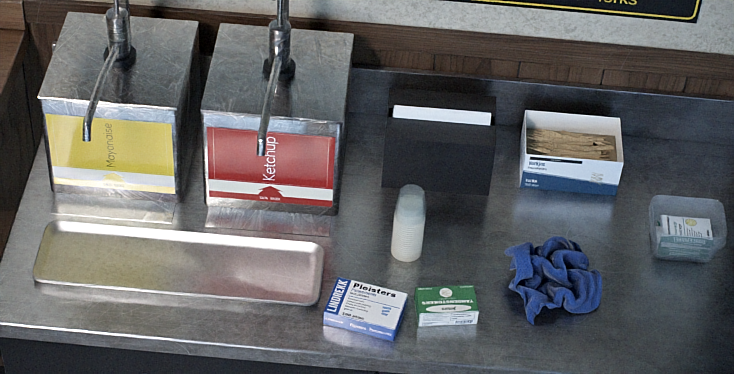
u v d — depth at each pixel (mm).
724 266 2296
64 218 2302
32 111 2584
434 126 2335
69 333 2144
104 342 2152
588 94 2449
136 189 2317
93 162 2282
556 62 2409
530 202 2379
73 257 2241
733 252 2319
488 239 2314
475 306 2173
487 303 2218
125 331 2143
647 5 2320
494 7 2354
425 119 2345
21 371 2267
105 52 2260
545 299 2188
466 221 2341
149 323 2156
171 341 2139
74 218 2303
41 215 2304
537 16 2360
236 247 2273
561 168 2366
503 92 2460
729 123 2470
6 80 2339
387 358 2133
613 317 2209
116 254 2250
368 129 2487
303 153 2237
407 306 2206
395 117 2346
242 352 2145
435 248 2295
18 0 2391
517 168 2436
